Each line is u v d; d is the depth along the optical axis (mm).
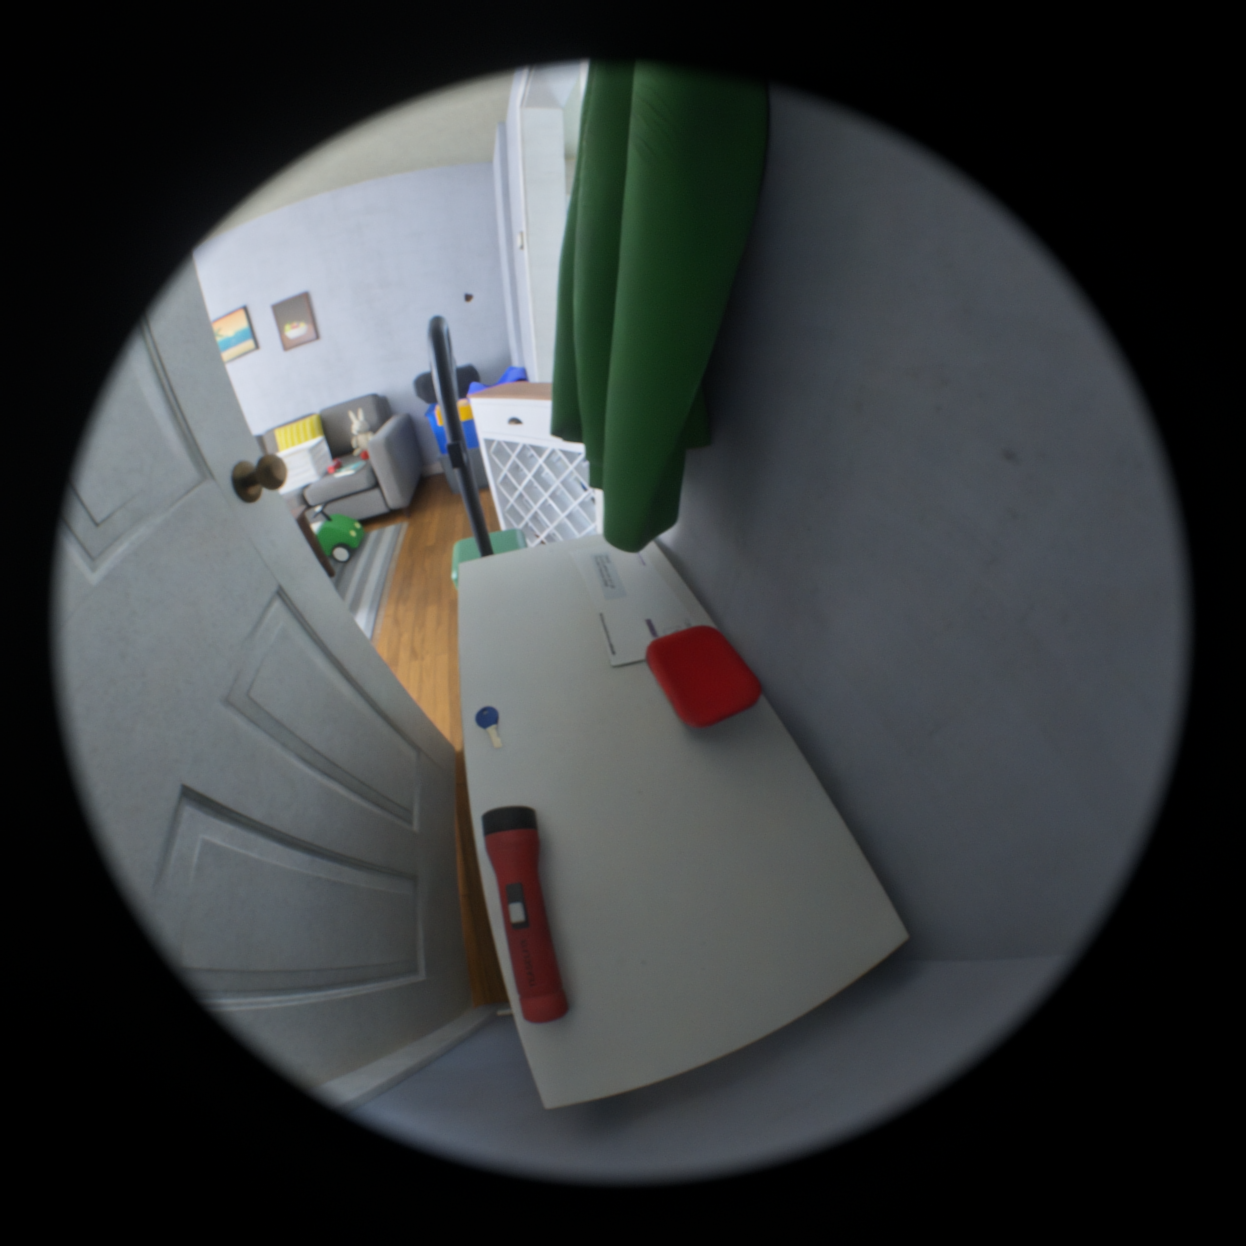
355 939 339
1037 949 90
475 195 1332
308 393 1853
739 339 268
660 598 477
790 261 178
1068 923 77
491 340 2148
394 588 1631
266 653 358
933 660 185
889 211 97
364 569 1752
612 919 224
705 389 348
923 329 124
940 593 172
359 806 486
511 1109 148
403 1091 166
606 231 185
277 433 1727
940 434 143
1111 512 70
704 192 142
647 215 154
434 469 2697
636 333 215
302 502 1722
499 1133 111
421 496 2406
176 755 188
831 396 205
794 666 336
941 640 177
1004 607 133
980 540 139
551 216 900
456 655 1328
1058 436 83
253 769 289
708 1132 92
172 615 211
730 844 264
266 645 362
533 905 208
